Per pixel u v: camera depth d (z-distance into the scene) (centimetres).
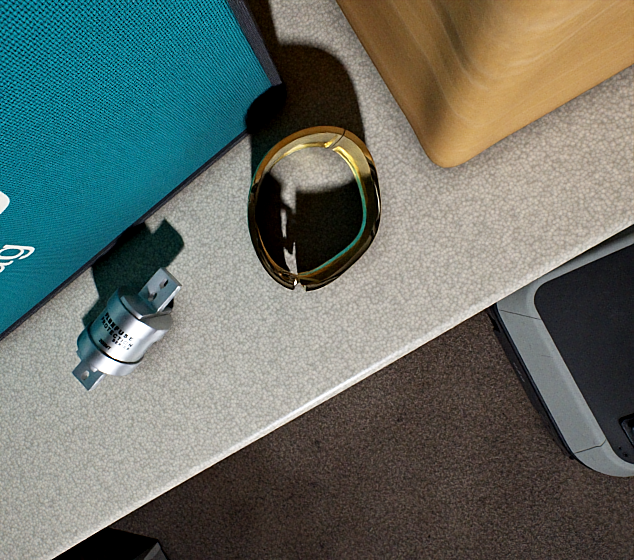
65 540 20.3
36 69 9.5
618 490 97.4
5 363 21.0
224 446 18.8
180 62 12.1
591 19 8.1
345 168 17.8
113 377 19.8
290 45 18.2
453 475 104.3
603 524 98.0
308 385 18.0
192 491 117.7
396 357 17.5
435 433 105.1
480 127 12.0
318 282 15.1
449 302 16.9
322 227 17.9
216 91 14.4
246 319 18.6
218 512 116.2
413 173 17.2
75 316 20.3
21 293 18.2
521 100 11.5
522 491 101.2
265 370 18.4
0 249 14.5
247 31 12.6
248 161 18.6
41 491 20.6
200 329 19.0
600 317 75.9
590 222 16.0
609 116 15.8
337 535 109.8
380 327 17.5
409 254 17.2
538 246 16.3
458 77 10.1
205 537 116.9
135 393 19.6
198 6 10.8
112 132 12.9
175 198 19.3
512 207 16.5
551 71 10.4
